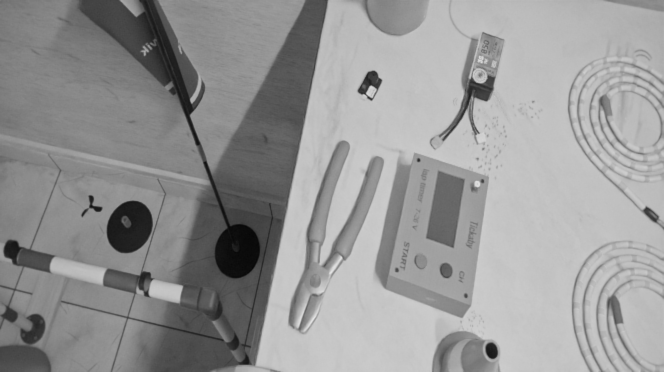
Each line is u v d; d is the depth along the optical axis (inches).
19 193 56.47
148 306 52.05
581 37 24.98
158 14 29.34
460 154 22.61
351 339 19.64
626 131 23.08
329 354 19.43
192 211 55.83
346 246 20.35
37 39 40.16
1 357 47.75
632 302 20.26
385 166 22.36
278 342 19.58
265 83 38.27
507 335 19.76
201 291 28.65
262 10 32.53
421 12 24.15
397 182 22.08
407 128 23.08
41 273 52.49
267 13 32.64
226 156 48.27
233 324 51.42
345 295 20.26
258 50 35.56
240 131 44.28
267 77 37.67
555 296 20.33
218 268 53.51
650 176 22.02
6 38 40.93
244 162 48.44
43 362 47.78
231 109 41.94
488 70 23.23
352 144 22.76
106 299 52.29
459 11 25.53
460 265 19.18
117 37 30.79
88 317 51.62
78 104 46.56
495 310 20.10
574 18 25.40
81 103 46.31
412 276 19.01
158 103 43.60
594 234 21.29
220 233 54.92
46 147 54.28
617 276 20.41
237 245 52.72
